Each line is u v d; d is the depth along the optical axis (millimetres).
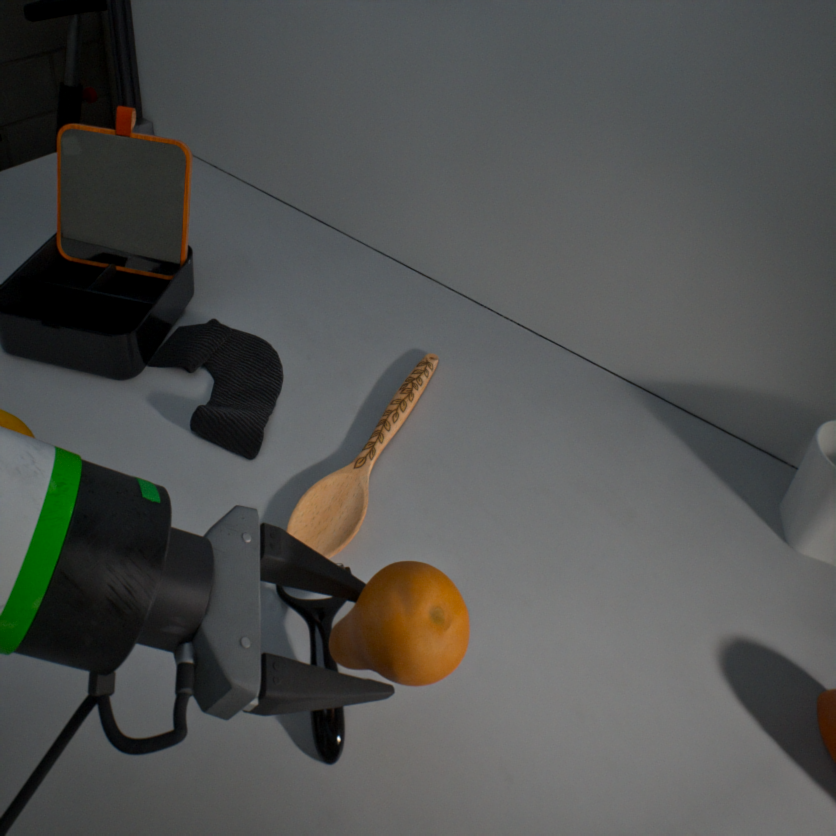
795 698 510
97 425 707
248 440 676
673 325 725
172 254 837
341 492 641
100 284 818
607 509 642
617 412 747
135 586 327
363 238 999
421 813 437
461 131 816
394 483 662
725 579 579
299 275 932
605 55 670
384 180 928
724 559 595
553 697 497
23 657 507
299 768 454
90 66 2434
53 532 317
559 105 722
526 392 768
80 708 335
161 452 682
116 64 1221
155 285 898
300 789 444
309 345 817
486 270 868
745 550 603
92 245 860
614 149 699
